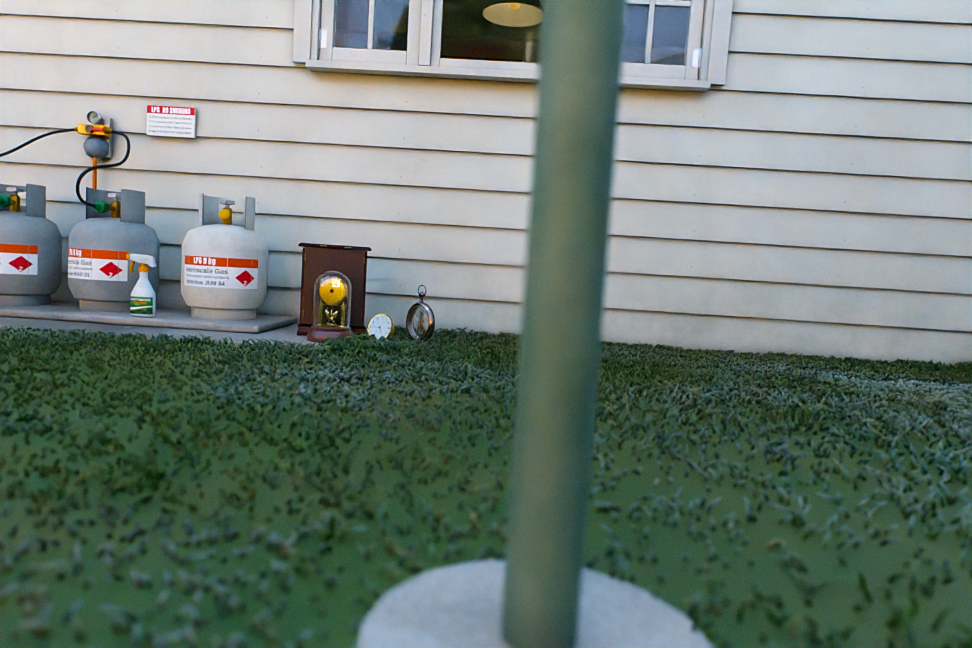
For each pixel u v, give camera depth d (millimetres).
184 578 566
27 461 864
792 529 794
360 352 1978
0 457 873
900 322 2703
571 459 479
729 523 801
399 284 2773
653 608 576
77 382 1363
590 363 478
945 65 2625
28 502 731
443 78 2705
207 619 522
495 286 2760
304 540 678
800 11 2618
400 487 840
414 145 2720
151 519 706
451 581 602
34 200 2550
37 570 566
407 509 768
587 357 475
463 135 2714
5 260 2460
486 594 582
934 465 1133
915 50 2615
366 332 2622
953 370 2428
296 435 1069
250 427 1065
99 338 1940
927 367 2568
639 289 2740
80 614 518
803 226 2692
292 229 2776
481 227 2750
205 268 2406
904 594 642
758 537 762
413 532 715
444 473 907
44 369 1453
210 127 2749
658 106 2675
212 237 2408
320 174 2746
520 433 490
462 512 782
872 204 2670
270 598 542
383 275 2776
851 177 2674
